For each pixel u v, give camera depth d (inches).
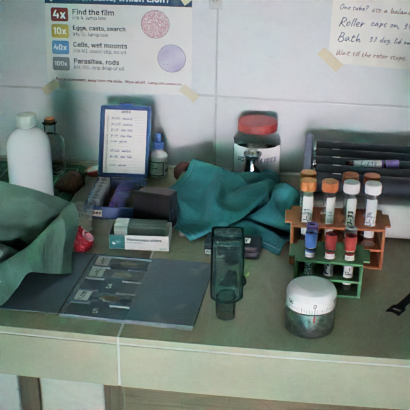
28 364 43.72
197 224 52.70
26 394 46.96
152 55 60.15
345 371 41.41
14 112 63.24
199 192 54.79
